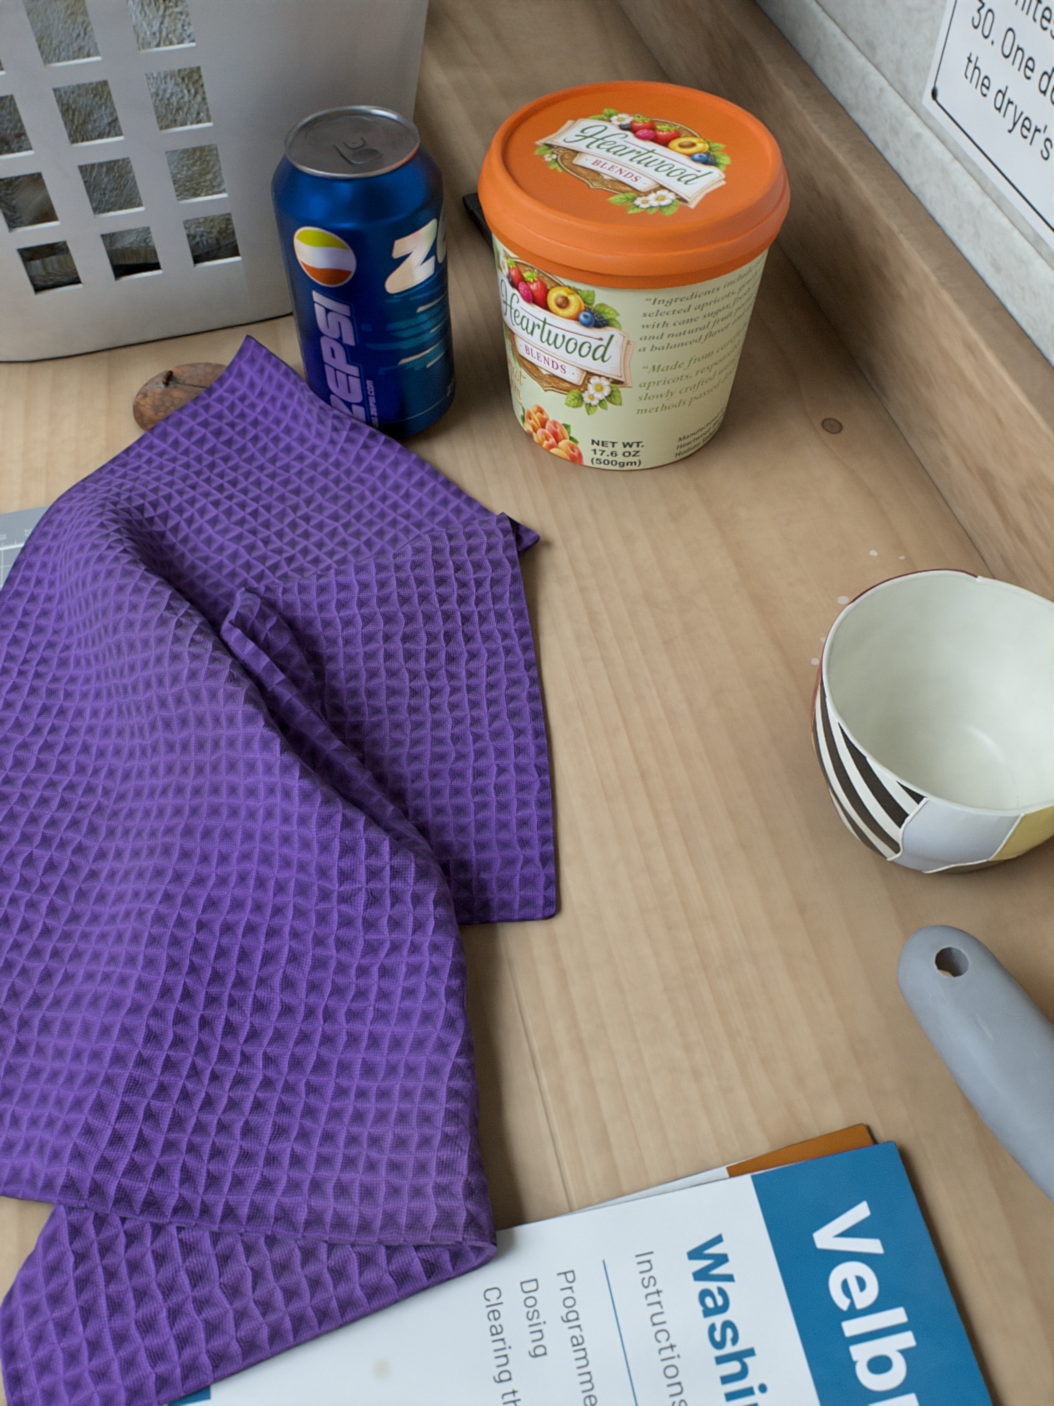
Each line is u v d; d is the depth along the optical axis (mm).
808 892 380
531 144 438
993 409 435
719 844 390
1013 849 343
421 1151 318
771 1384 292
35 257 546
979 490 455
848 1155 325
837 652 375
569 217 403
